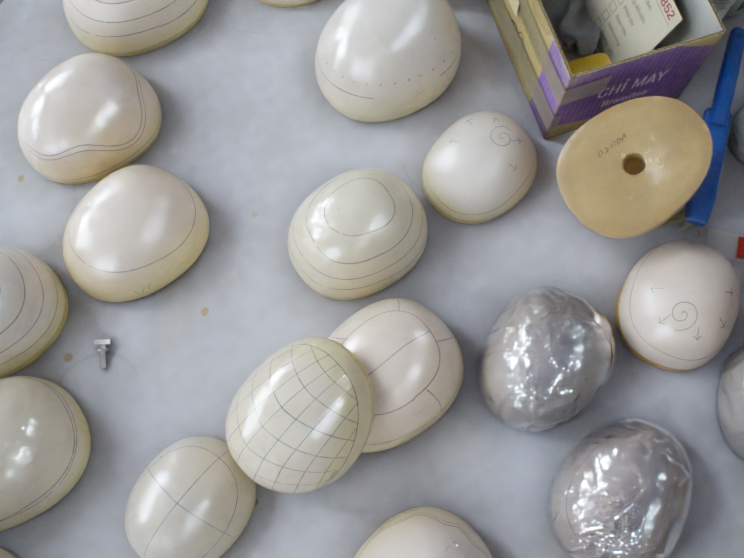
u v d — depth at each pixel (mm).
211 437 1024
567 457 1033
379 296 1096
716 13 1025
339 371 918
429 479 1030
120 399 1055
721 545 1011
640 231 996
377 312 1001
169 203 1037
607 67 1004
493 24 1212
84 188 1135
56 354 1071
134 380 1062
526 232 1123
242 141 1157
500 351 1005
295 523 1015
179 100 1174
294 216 1059
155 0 1130
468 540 947
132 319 1084
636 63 1020
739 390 1017
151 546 942
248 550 1005
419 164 1149
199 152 1151
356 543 1009
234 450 933
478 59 1196
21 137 1098
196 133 1160
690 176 984
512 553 1007
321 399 900
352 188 1007
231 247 1113
